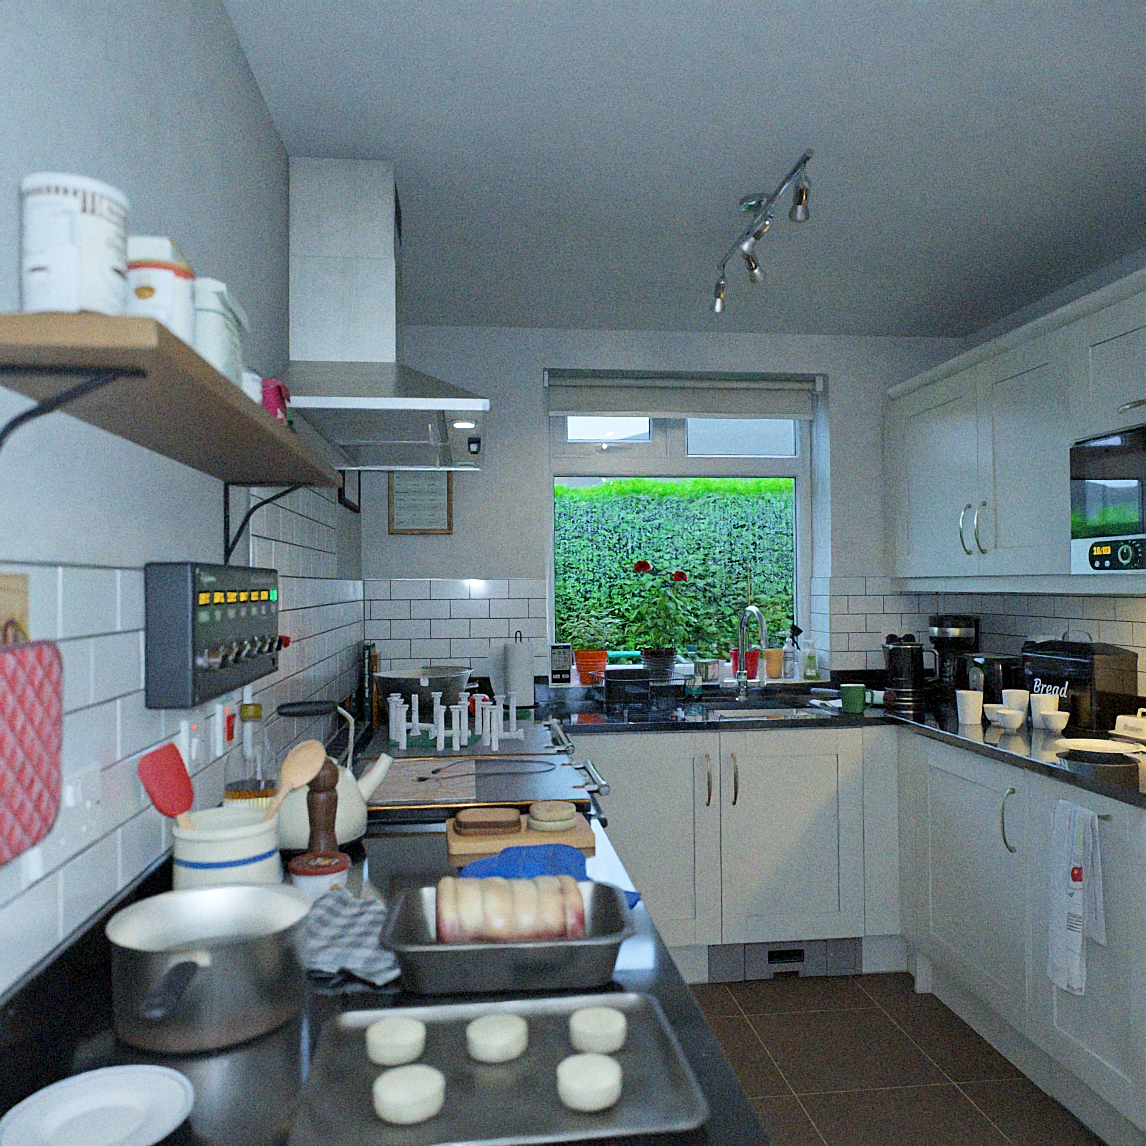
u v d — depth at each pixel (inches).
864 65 70.93
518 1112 31.05
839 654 147.06
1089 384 98.98
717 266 110.18
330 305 85.10
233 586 53.43
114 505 42.99
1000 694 125.02
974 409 121.56
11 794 30.00
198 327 41.51
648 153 85.14
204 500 57.49
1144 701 109.52
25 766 30.91
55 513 36.88
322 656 99.99
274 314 78.44
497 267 115.32
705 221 101.21
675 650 146.67
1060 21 65.55
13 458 33.53
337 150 84.07
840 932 122.40
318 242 85.16
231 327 43.58
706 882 120.44
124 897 41.84
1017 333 110.16
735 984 121.89
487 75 71.91
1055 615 126.74
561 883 43.52
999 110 77.87
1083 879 84.37
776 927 121.43
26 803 31.03
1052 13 64.62
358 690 128.18
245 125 68.70
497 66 70.67
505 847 61.58
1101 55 69.84
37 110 35.57
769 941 121.31
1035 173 89.95
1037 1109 92.50
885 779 123.35
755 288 124.33
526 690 134.86
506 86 73.51
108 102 42.59
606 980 40.80
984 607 144.28
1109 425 95.89
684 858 120.45
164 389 33.06
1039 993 93.00
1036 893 93.38
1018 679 125.33
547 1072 33.58
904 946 125.43
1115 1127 84.89
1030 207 98.12
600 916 46.60
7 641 29.88
